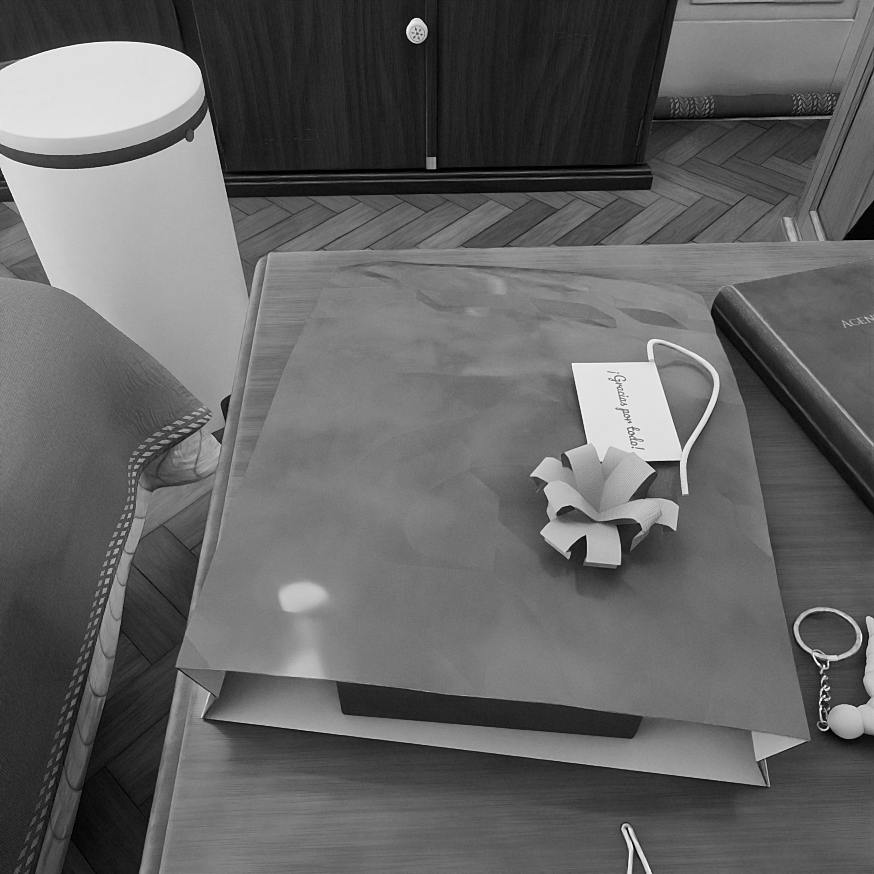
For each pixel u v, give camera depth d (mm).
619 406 409
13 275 1799
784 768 345
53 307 896
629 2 1724
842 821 331
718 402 420
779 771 345
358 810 334
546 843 325
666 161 2150
